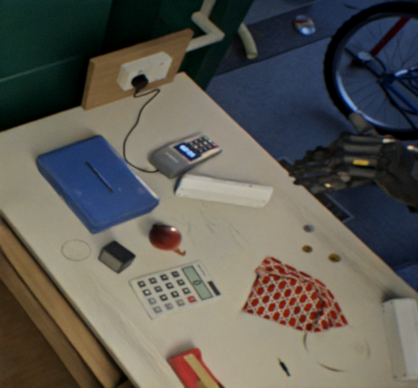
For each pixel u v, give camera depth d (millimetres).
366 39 3022
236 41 2946
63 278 1291
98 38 1830
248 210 1416
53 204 1378
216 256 1349
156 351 1231
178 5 1640
